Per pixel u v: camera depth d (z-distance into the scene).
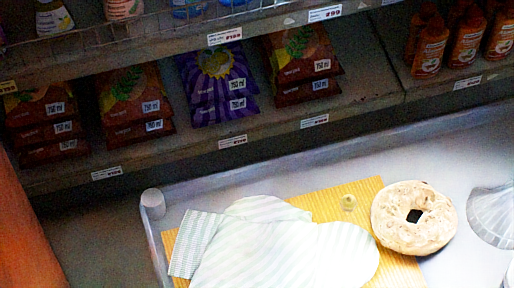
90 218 1.946
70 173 1.800
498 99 2.106
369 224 0.948
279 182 0.983
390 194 0.935
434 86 1.909
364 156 1.000
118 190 1.952
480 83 1.954
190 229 0.945
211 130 1.853
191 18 1.563
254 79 1.925
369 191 0.971
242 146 1.948
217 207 0.966
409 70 1.932
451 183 0.979
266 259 0.909
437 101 2.029
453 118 1.002
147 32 1.547
